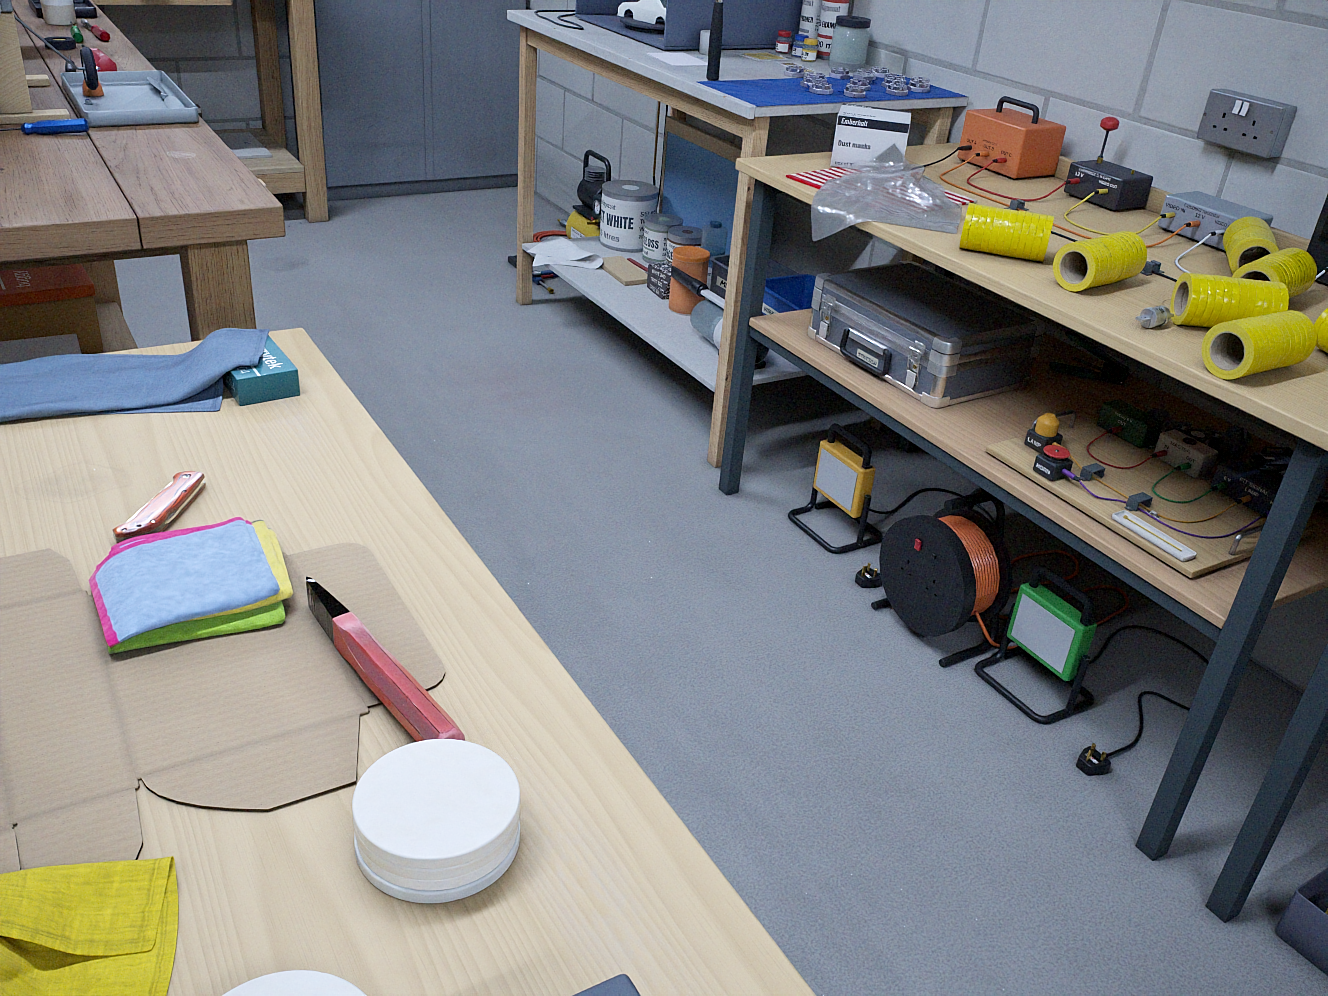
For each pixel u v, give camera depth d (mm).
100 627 879
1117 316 1671
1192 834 1838
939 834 1795
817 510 2631
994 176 2339
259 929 661
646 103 3788
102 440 1132
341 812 742
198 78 4262
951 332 2090
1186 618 1647
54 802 727
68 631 872
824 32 2837
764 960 669
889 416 2118
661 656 2125
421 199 4456
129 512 1025
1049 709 2080
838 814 1815
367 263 3798
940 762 1937
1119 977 1591
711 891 710
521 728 823
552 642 2136
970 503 2120
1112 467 1925
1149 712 2095
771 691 2063
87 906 657
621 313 3048
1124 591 2438
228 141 4171
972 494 2130
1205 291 1610
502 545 2405
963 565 2072
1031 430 1956
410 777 720
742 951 674
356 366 3105
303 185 4045
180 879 687
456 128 4437
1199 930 1672
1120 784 1925
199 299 1401
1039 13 2387
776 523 2567
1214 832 1845
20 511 1013
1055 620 2024
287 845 715
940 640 2236
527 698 851
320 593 890
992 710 2065
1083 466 1880
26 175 1389
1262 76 2013
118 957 637
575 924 681
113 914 657
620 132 3973
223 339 1268
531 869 714
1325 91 1926
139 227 1301
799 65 2762
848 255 3064
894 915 1653
